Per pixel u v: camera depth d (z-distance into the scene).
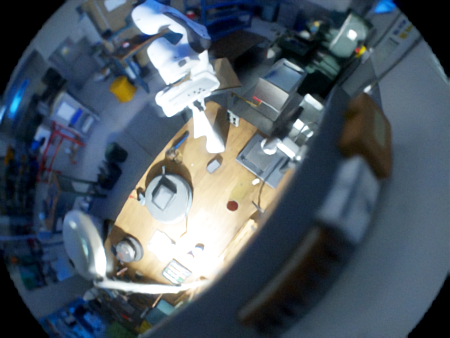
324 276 0.134
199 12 1.397
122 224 0.655
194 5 1.098
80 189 1.491
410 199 0.091
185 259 0.612
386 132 0.145
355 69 0.601
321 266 0.137
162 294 0.589
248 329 0.143
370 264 0.117
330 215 0.145
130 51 0.946
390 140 0.143
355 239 0.126
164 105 0.359
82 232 0.177
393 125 0.181
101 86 1.866
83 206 1.160
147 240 0.648
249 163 0.706
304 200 0.184
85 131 1.518
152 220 0.668
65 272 1.110
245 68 1.875
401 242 0.078
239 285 0.162
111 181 1.438
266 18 2.257
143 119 1.687
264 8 1.894
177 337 0.133
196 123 0.511
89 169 1.552
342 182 0.161
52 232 0.584
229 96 1.757
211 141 0.578
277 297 0.130
